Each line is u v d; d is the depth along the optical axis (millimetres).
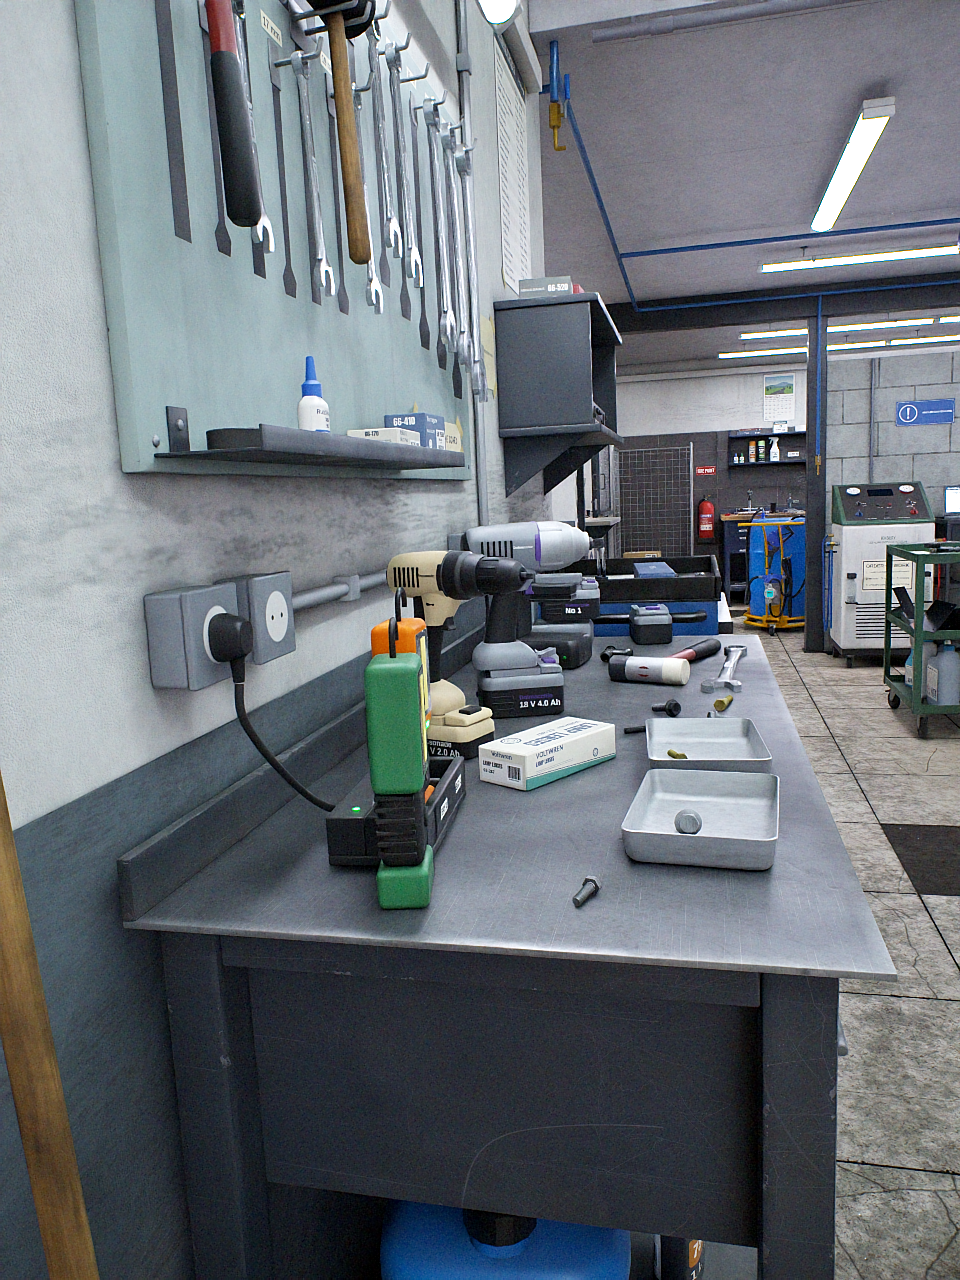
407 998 764
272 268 992
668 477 9968
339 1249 1188
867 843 3150
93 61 708
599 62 2879
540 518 2793
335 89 1051
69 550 694
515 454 2264
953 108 3374
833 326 7572
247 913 723
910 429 6325
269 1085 808
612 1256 834
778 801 830
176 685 789
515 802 953
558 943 651
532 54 2487
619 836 846
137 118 753
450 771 912
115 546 749
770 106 3278
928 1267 1453
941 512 6363
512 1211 773
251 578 887
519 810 929
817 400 6356
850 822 3352
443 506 1722
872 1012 2153
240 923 706
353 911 717
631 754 1106
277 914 718
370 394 1287
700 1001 660
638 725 1240
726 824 859
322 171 1128
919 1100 1843
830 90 3167
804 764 1035
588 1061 736
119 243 728
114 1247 734
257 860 830
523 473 2267
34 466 658
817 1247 663
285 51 1028
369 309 1286
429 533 1630
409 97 1478
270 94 991
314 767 1052
